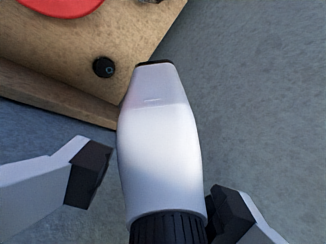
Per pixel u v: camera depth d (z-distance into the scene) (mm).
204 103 211
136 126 59
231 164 163
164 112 61
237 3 223
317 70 136
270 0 188
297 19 160
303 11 159
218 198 63
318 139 123
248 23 200
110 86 293
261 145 149
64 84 253
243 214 54
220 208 59
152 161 56
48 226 117
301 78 143
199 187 58
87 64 254
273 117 149
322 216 109
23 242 102
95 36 236
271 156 141
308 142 126
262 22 187
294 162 129
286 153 134
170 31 328
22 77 199
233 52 203
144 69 104
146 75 94
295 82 145
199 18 273
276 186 132
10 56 210
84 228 131
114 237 141
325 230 106
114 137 268
